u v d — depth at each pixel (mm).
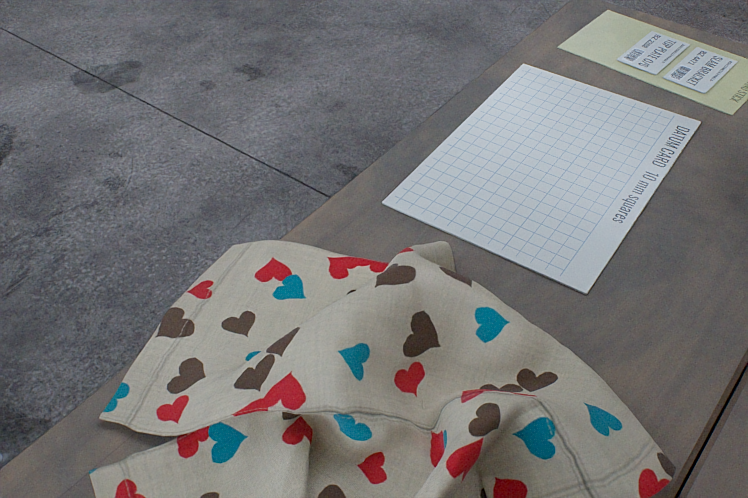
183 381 421
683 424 402
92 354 1545
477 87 626
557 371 401
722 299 462
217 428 390
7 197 1889
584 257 486
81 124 2098
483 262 487
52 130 2081
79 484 384
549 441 353
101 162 1979
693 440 396
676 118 588
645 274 478
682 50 655
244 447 388
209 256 1734
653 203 524
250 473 374
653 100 609
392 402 392
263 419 391
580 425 351
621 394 416
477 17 2473
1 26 2484
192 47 2372
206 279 479
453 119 595
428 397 407
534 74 634
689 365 429
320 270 478
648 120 587
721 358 432
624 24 690
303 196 1873
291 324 448
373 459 384
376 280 405
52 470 390
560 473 357
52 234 1793
